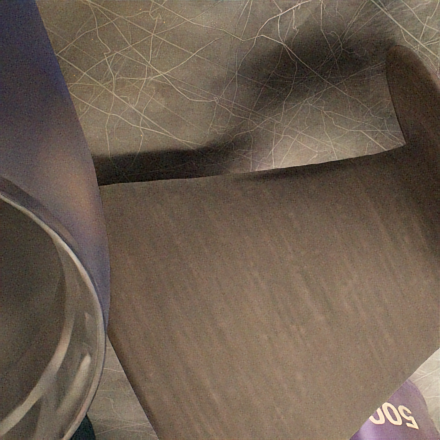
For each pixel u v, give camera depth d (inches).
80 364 5.56
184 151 16.00
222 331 13.15
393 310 14.06
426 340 14.56
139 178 16.01
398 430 19.72
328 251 13.83
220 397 13.07
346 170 14.65
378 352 14.08
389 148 17.39
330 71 16.03
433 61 16.60
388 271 14.01
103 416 18.94
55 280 6.18
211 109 15.70
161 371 12.83
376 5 15.59
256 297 13.40
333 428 14.15
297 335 13.51
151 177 16.08
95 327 5.37
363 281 13.88
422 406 21.11
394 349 14.23
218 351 13.10
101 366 5.45
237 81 15.56
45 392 5.83
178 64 15.03
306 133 16.60
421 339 14.47
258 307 13.38
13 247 6.60
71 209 5.02
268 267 13.56
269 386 13.35
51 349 5.85
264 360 13.32
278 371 13.41
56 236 4.85
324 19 15.42
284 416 13.52
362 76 16.30
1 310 6.50
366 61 16.15
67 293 5.49
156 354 12.85
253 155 16.50
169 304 13.06
